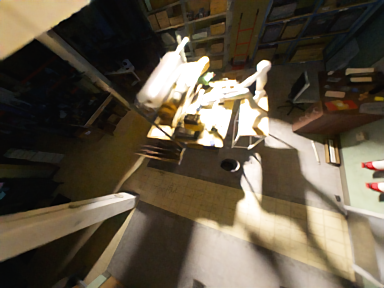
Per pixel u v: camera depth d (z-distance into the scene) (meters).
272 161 2.053
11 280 2.151
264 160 2.095
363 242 1.300
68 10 0.879
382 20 1.803
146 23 5.516
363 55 1.954
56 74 5.042
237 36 2.768
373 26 1.916
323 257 1.417
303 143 2.058
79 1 0.920
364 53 1.943
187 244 1.821
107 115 3.537
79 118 2.920
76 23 5.428
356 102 1.487
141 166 2.725
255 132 1.495
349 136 1.743
